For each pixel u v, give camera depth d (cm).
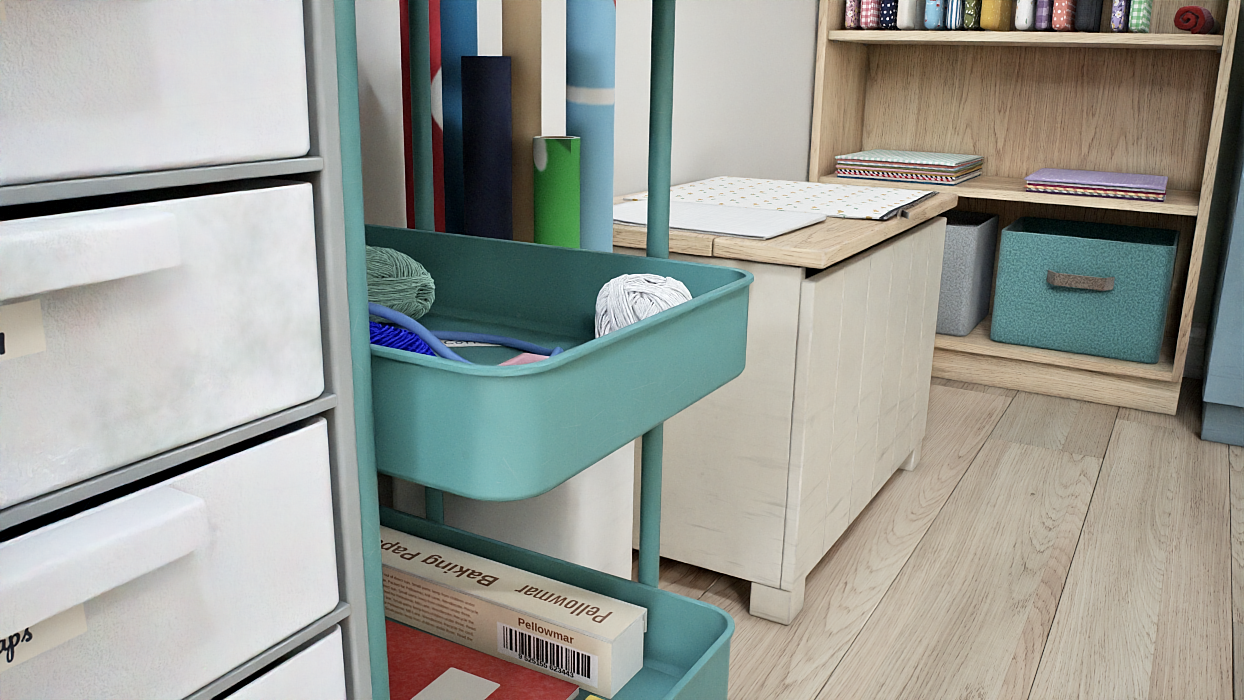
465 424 51.0
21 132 32.0
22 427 33.5
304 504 45.5
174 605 40.0
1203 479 159.0
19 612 31.8
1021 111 217.4
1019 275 200.0
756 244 105.7
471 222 94.3
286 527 44.7
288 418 43.9
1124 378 192.5
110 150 34.8
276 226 41.8
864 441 131.0
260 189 40.9
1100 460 166.6
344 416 46.9
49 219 33.2
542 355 72.1
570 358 52.3
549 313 84.9
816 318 106.5
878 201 138.6
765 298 107.6
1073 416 188.2
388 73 103.6
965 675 106.1
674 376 64.1
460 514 101.7
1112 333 193.4
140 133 35.7
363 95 101.0
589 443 55.9
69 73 33.1
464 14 97.7
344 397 46.7
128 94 35.1
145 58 35.4
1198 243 179.2
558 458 53.3
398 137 106.3
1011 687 104.0
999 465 164.0
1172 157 204.4
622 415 58.8
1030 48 213.6
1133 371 189.6
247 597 43.3
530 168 97.9
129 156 35.5
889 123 232.4
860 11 210.2
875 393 132.2
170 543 36.6
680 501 118.8
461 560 93.8
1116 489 154.8
